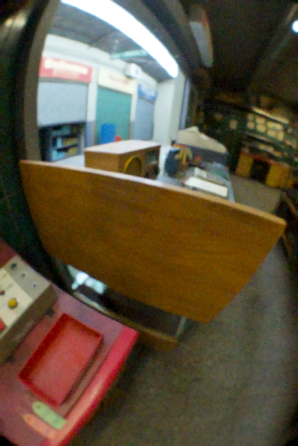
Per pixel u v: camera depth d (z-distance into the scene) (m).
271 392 0.403
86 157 0.412
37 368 0.142
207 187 0.640
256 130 4.052
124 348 0.217
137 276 0.365
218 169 1.064
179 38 0.876
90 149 0.398
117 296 0.768
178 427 0.331
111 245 0.342
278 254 1.669
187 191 0.224
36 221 0.448
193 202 0.222
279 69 1.385
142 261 0.329
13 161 0.418
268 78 2.019
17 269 0.250
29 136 0.381
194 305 0.347
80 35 1.885
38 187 0.352
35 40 0.165
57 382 0.134
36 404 0.078
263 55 1.076
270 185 4.259
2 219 0.438
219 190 0.630
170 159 0.704
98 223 0.322
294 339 0.733
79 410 0.100
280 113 3.189
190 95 2.439
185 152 0.844
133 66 4.414
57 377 0.142
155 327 0.646
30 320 0.198
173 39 0.897
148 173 0.530
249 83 2.469
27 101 0.307
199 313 0.360
